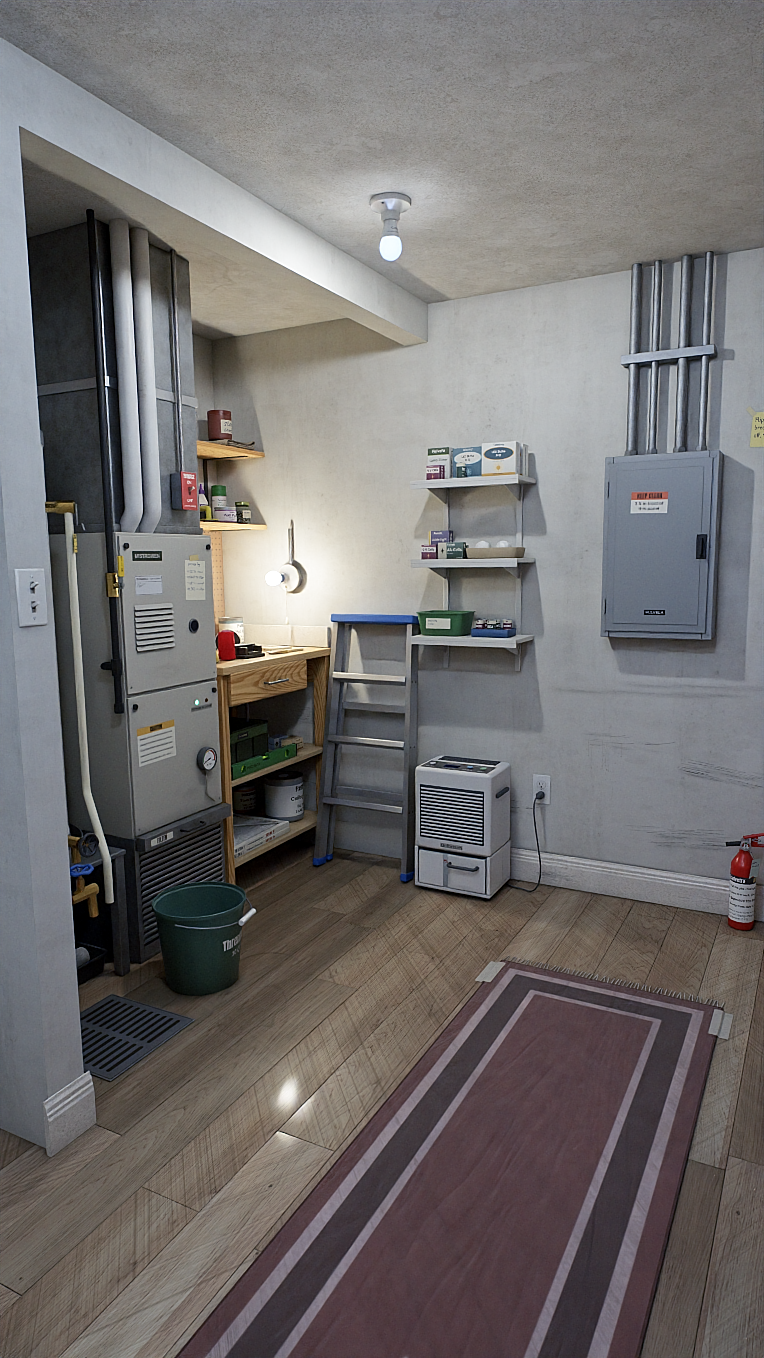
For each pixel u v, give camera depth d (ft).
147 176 6.311
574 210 7.846
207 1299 4.808
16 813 5.725
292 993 8.219
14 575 5.486
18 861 5.783
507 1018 7.686
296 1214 5.403
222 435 11.729
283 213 7.832
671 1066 6.928
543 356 10.053
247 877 11.278
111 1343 4.544
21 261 5.396
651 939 9.291
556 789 10.705
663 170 7.060
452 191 7.411
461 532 10.837
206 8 4.932
